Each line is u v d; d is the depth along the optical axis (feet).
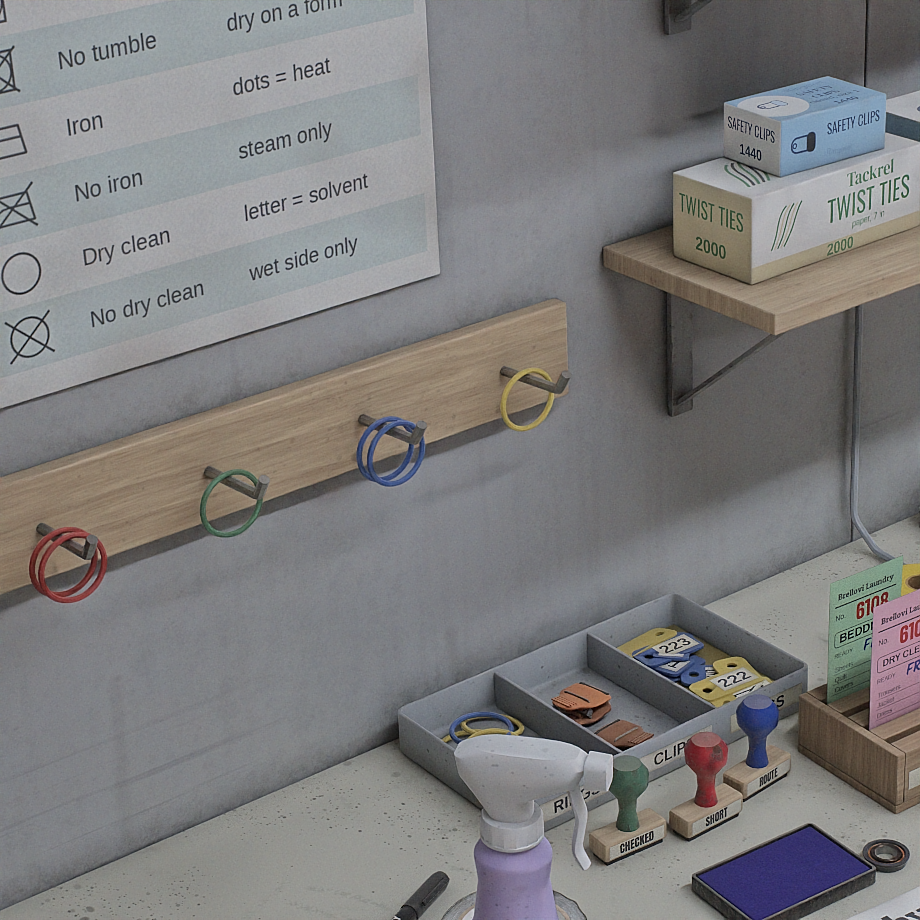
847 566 6.960
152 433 5.364
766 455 6.755
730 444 6.646
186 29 5.109
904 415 7.080
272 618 5.823
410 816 5.866
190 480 5.449
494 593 6.266
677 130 6.122
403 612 6.087
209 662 5.746
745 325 6.523
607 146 5.990
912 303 6.931
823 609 6.730
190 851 5.771
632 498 6.472
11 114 4.919
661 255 5.991
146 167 5.161
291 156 5.387
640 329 6.277
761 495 6.799
